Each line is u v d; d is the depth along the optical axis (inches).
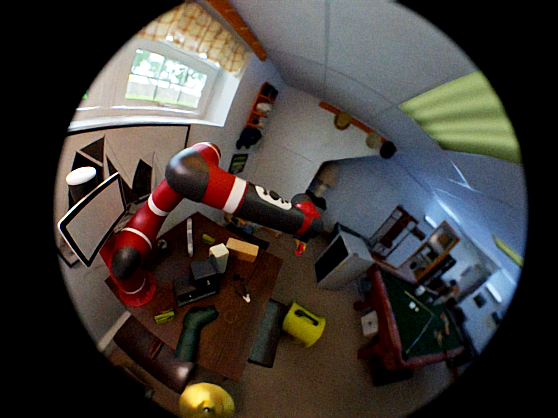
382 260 135.57
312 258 97.14
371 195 108.72
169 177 8.17
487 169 15.12
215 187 9.89
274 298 60.99
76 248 3.54
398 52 10.81
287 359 38.29
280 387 27.57
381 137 54.32
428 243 246.33
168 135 21.53
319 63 26.92
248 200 11.44
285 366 35.50
